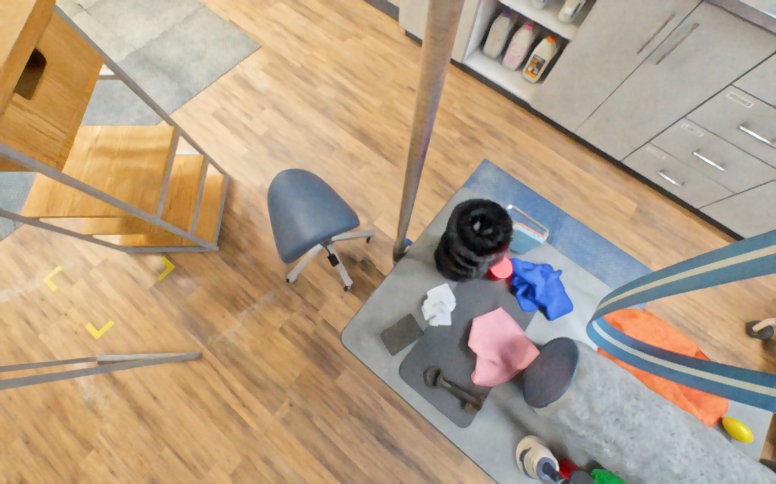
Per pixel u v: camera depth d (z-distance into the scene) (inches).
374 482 49.60
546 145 72.68
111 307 56.88
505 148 71.95
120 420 51.05
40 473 48.29
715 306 61.41
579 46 55.04
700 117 51.39
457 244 22.08
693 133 53.85
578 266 31.84
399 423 52.49
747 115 47.25
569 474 24.12
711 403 26.99
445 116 74.34
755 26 39.89
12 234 60.67
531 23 64.77
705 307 61.26
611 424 20.62
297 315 57.70
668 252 64.86
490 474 25.53
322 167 68.37
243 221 63.45
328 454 50.62
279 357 55.18
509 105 76.22
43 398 51.66
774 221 56.25
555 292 29.92
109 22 79.61
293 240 39.85
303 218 40.12
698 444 20.42
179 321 56.53
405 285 30.48
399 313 29.56
